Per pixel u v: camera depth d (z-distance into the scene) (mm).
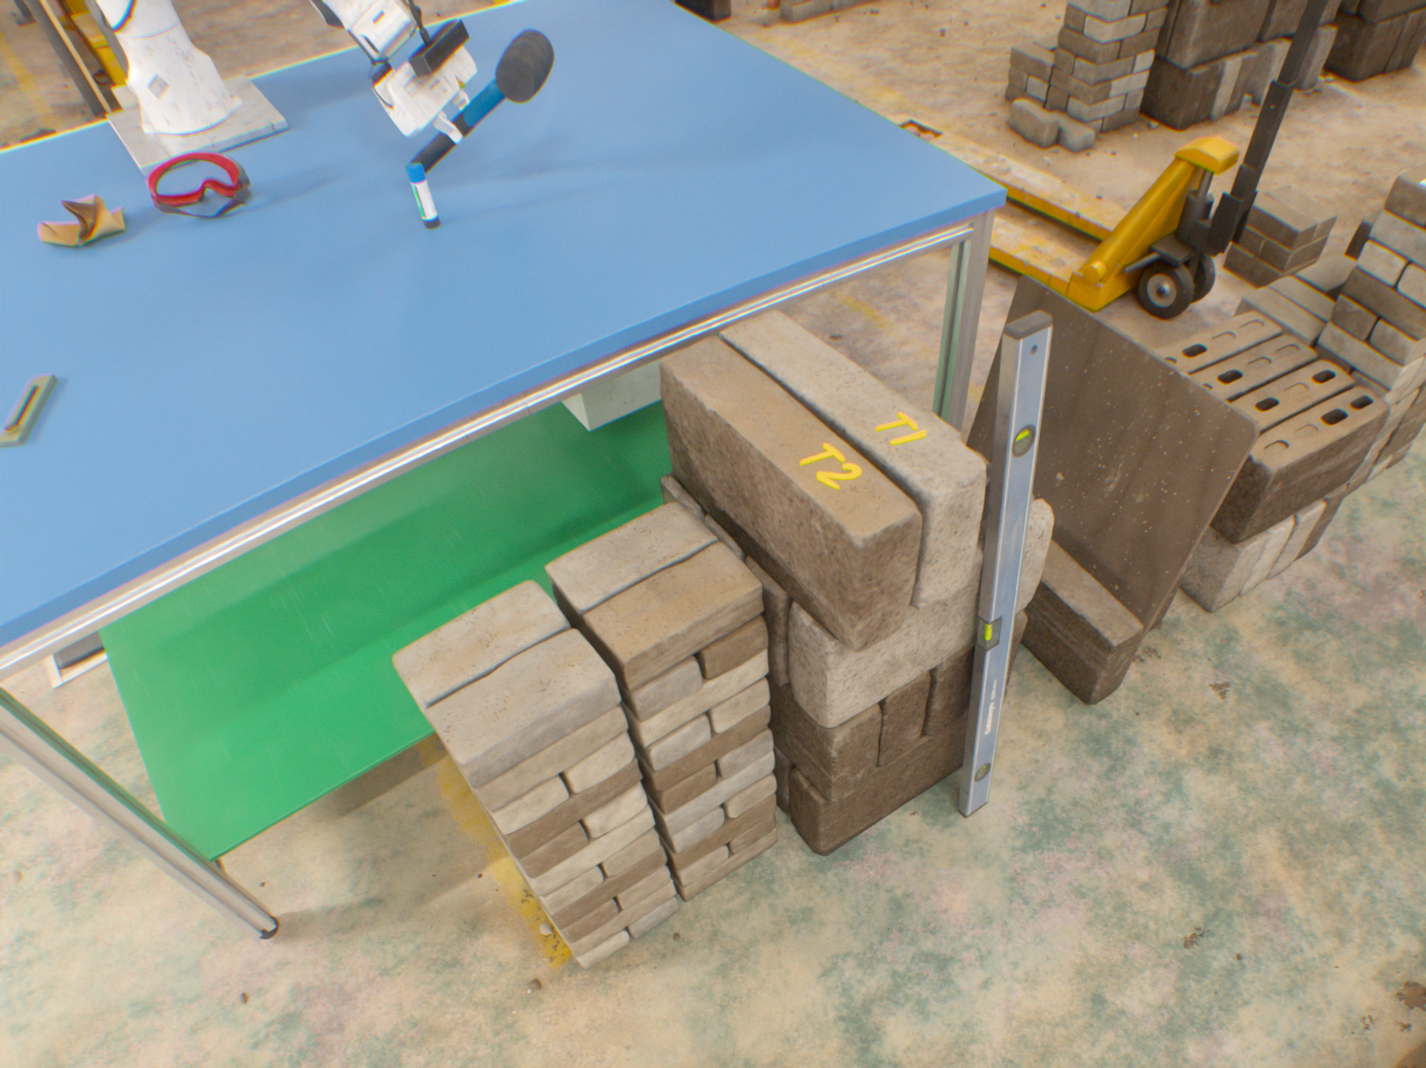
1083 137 3148
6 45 3814
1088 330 1712
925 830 1831
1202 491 1689
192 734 1665
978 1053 1623
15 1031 1625
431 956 1707
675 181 1424
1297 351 1921
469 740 1080
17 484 1098
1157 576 1859
